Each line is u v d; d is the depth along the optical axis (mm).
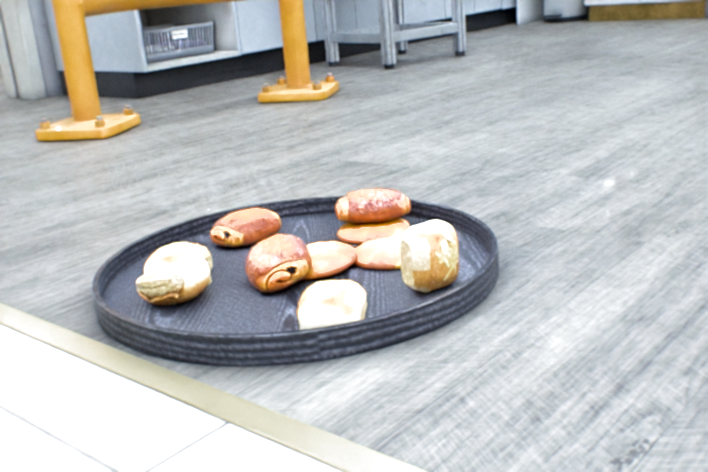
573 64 2918
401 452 682
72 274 1188
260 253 1045
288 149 1914
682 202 1269
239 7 3250
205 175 1728
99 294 999
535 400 743
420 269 959
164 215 1453
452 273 983
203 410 775
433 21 4362
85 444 737
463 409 739
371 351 867
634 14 4432
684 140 1662
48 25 3275
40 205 1600
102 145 2171
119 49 3011
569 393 750
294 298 1006
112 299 1056
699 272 996
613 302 934
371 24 3876
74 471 696
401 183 1526
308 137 2034
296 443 704
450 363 825
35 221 1489
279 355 850
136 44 2935
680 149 1593
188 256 1084
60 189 1718
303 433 718
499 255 1112
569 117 1994
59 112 2861
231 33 3271
